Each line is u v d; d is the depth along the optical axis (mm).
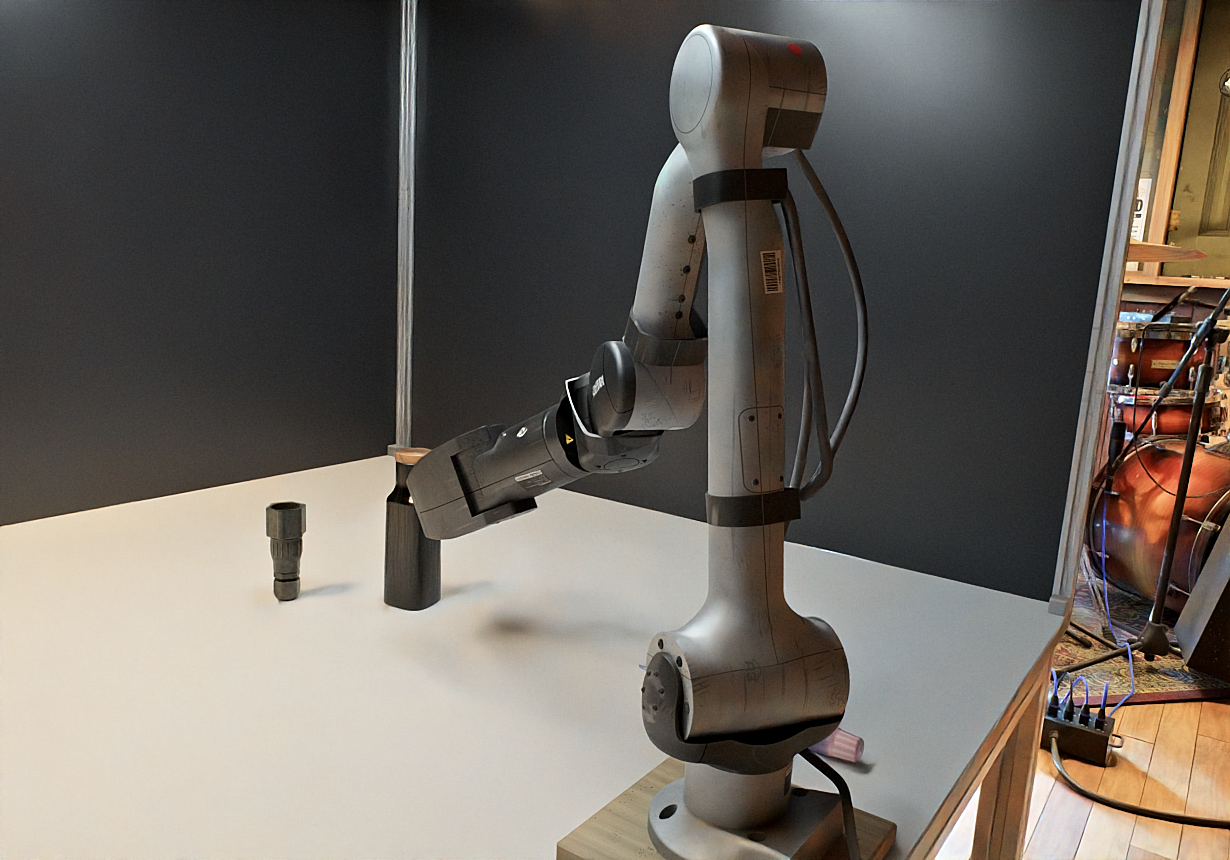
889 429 1167
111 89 1179
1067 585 1052
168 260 1273
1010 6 1030
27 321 1141
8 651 819
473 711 758
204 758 669
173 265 1280
